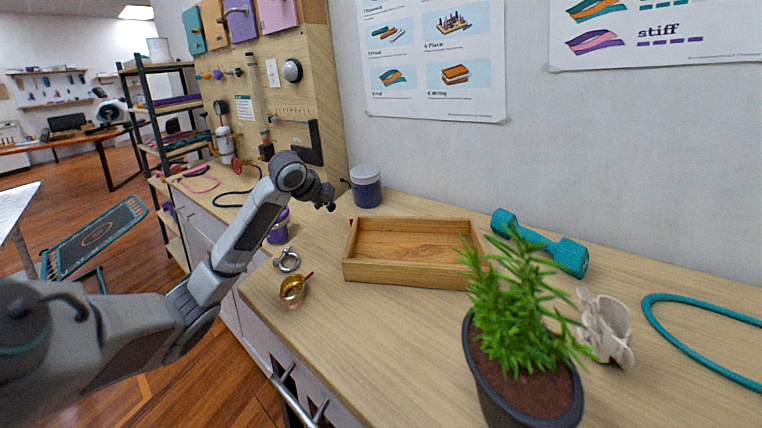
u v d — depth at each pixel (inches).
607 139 19.24
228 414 35.47
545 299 9.28
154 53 51.80
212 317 16.41
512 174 23.89
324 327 16.37
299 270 21.20
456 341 14.72
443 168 28.19
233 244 16.68
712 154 16.26
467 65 24.27
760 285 16.12
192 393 38.32
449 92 25.88
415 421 11.71
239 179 45.27
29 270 42.04
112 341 9.98
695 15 15.48
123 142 207.72
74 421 36.67
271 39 34.75
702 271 17.56
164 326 12.87
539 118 21.67
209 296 15.79
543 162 22.14
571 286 17.15
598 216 20.52
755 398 11.20
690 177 17.04
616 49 17.87
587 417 11.22
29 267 42.04
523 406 9.35
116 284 61.41
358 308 17.36
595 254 19.41
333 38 34.46
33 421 7.79
